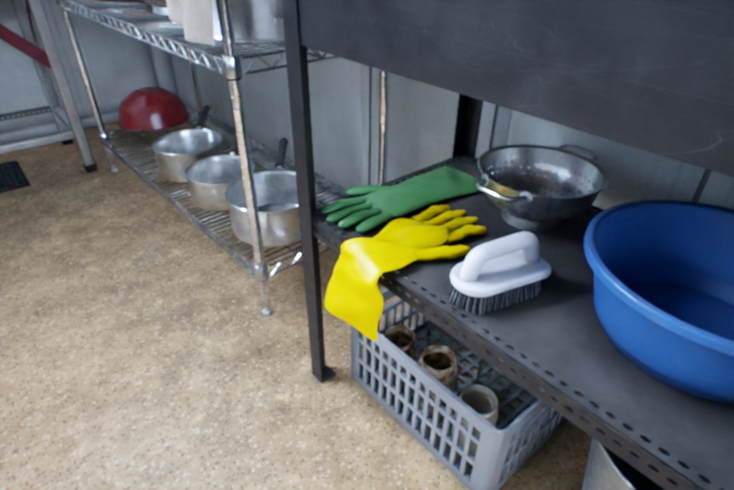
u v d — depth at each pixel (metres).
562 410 0.572
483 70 0.484
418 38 0.533
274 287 1.400
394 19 0.549
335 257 1.528
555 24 0.413
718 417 0.539
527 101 0.459
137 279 1.423
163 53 2.518
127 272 1.451
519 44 0.444
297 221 1.271
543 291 0.719
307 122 0.816
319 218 0.886
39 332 1.237
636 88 0.382
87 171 2.005
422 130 1.324
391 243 0.771
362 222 0.845
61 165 2.066
